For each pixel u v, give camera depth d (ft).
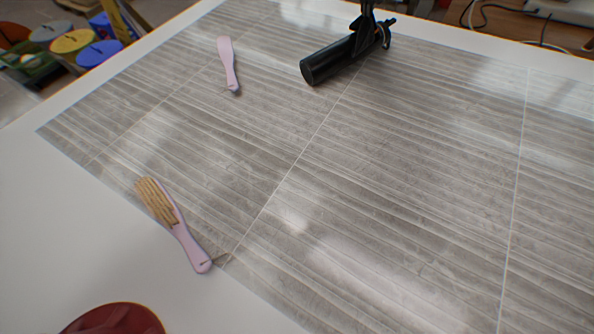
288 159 1.679
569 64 2.134
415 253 1.313
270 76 2.174
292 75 2.170
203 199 1.537
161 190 1.538
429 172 1.582
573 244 1.304
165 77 2.225
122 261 1.353
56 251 1.396
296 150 1.718
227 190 1.565
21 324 1.199
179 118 1.933
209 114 1.944
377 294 1.214
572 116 1.796
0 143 1.873
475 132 1.747
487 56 2.233
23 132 1.928
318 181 1.577
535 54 2.227
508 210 1.423
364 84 2.070
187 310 1.212
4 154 1.810
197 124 1.890
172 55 2.413
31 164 1.748
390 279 1.249
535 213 1.407
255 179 1.602
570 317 1.127
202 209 1.500
